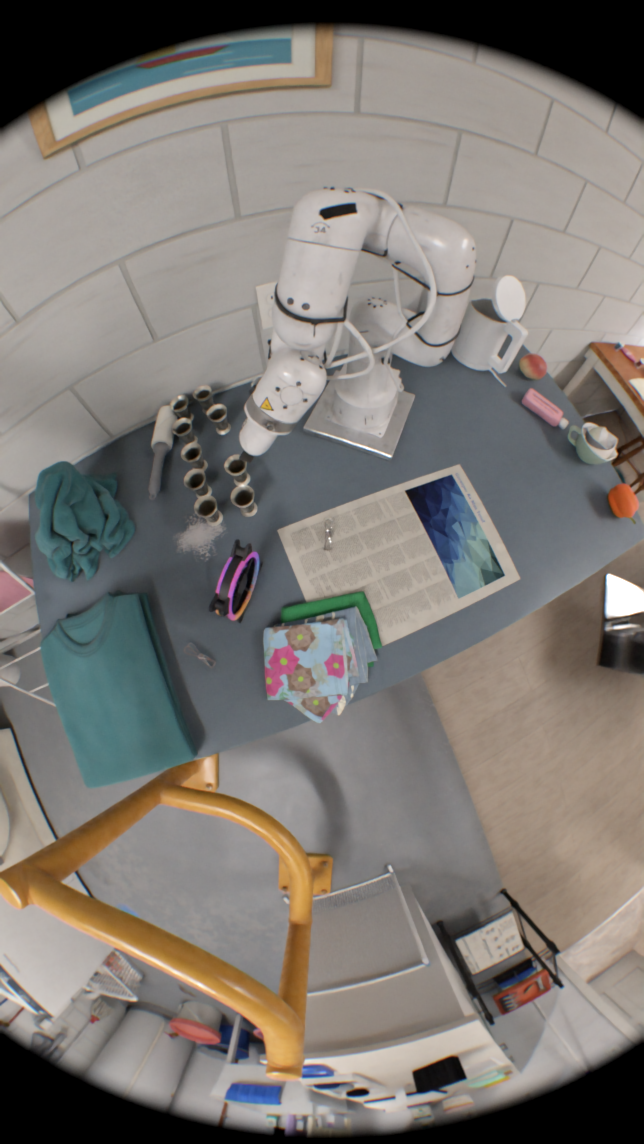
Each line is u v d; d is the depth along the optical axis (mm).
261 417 418
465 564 643
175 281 410
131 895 1079
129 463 687
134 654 562
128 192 202
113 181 169
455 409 725
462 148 220
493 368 766
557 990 596
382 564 640
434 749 1302
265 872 1163
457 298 301
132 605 577
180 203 265
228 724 575
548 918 1033
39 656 1349
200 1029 595
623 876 1052
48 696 1307
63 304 330
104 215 221
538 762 1277
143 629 567
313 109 140
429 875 1160
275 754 1294
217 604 509
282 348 395
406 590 630
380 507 665
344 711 1337
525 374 743
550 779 1255
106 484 653
